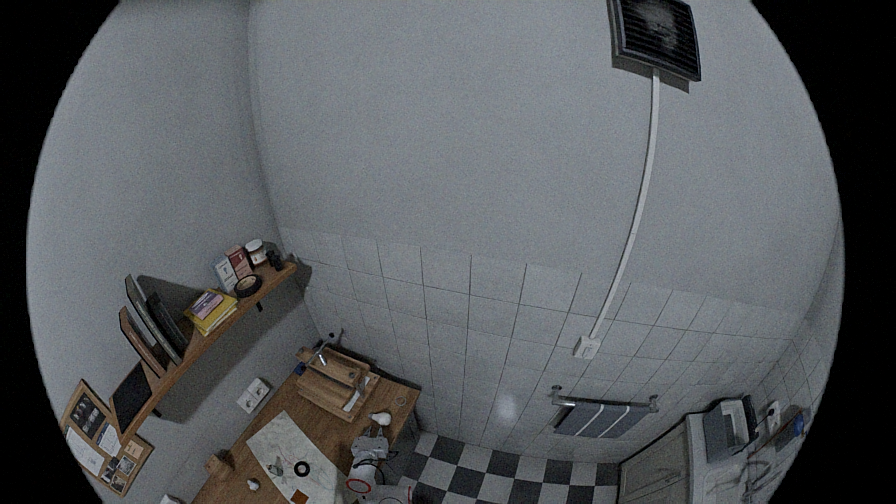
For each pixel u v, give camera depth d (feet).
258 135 2.444
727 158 0.902
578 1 0.871
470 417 4.031
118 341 0.989
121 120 0.697
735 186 0.949
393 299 2.998
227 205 2.348
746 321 1.270
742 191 0.917
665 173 1.274
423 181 2.080
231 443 2.322
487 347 2.860
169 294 1.711
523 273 2.190
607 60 1.061
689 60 0.650
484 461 4.467
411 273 2.672
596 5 0.832
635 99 1.122
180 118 1.411
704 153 1.019
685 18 0.432
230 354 2.552
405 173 2.097
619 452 3.347
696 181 1.159
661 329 1.870
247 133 2.338
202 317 1.758
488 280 2.366
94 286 0.734
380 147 2.042
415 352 3.438
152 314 1.206
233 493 1.662
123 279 1.120
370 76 1.708
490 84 1.481
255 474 2.053
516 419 3.586
